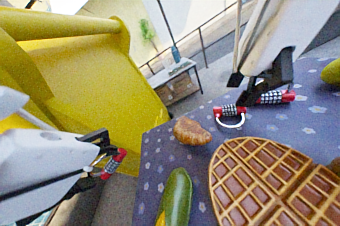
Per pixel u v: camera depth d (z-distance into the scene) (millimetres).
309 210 107
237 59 179
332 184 114
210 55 2469
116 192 1084
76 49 440
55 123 346
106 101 503
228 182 137
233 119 251
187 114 351
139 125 693
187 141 211
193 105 1453
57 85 340
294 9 93
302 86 223
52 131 123
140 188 248
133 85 775
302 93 213
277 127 194
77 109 374
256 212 113
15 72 206
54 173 112
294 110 199
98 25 461
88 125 376
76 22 358
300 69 254
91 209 1025
